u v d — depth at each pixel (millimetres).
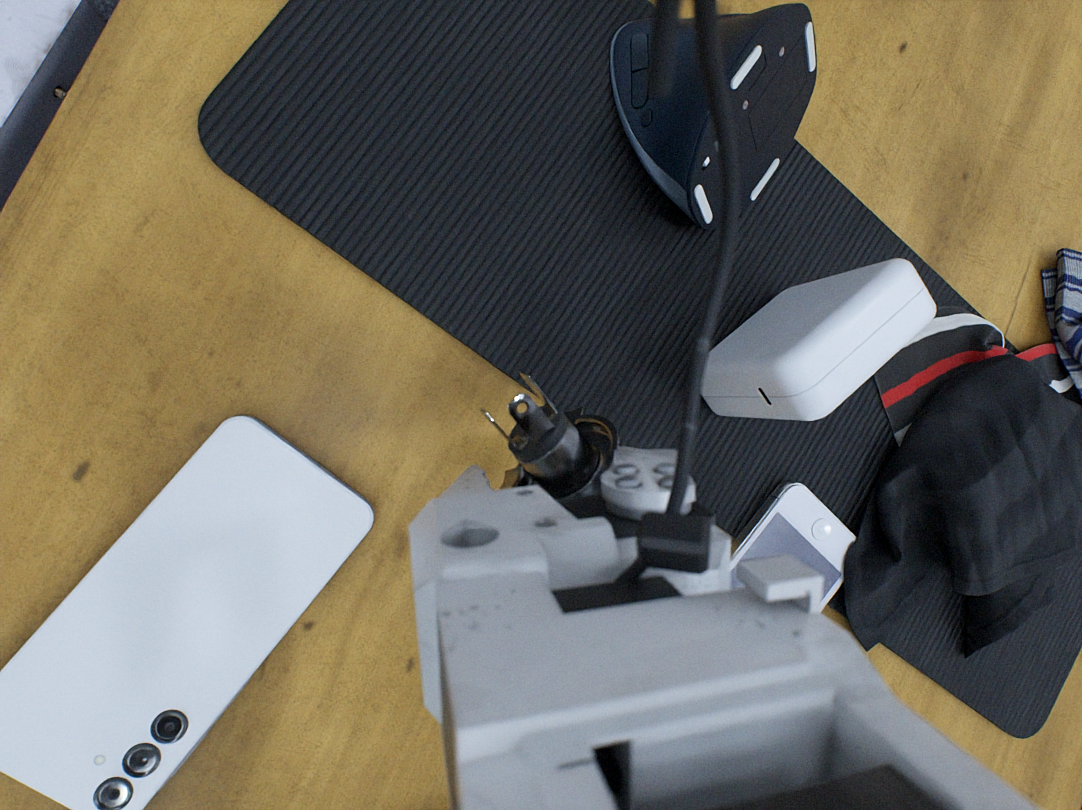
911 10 335
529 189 275
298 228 253
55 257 230
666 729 69
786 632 83
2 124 475
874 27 329
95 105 233
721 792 73
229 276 246
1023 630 355
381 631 263
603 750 76
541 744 66
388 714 264
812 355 220
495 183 271
